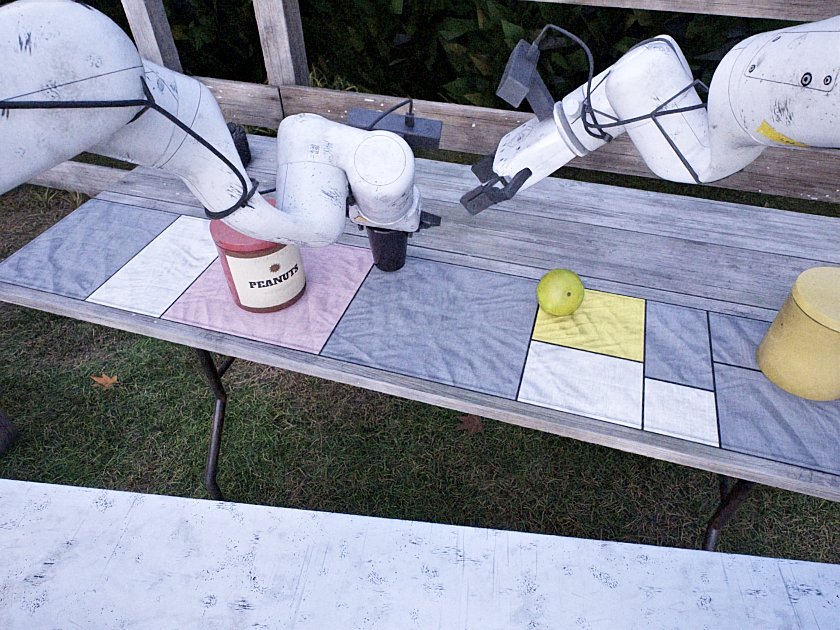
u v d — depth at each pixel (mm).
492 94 2518
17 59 314
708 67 1969
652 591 606
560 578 617
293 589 609
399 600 600
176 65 1771
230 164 440
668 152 577
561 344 792
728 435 678
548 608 594
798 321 679
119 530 658
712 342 794
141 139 438
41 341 1821
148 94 377
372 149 578
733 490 956
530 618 587
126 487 1433
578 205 1063
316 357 776
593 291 876
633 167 1608
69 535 654
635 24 1849
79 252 955
